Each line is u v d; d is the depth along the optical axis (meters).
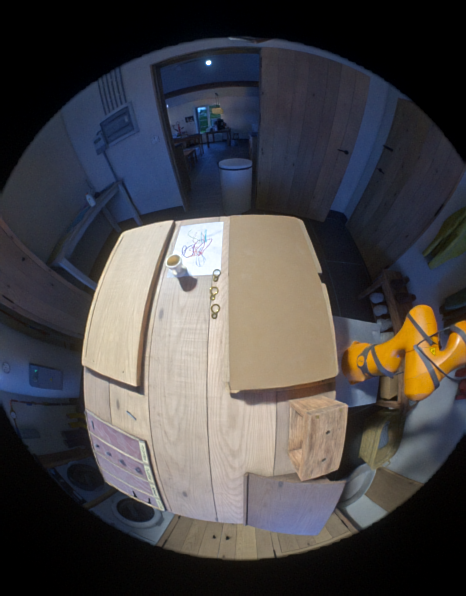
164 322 0.364
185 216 1.753
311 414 0.178
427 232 0.454
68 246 0.630
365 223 1.268
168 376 0.309
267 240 0.418
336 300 1.236
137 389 0.288
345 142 0.642
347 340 0.514
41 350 0.368
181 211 1.768
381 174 0.724
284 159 1.058
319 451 0.142
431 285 0.505
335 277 1.336
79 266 1.120
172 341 0.344
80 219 0.751
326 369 0.274
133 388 0.288
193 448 0.231
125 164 0.920
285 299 0.343
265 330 0.315
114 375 0.278
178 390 0.296
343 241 1.556
